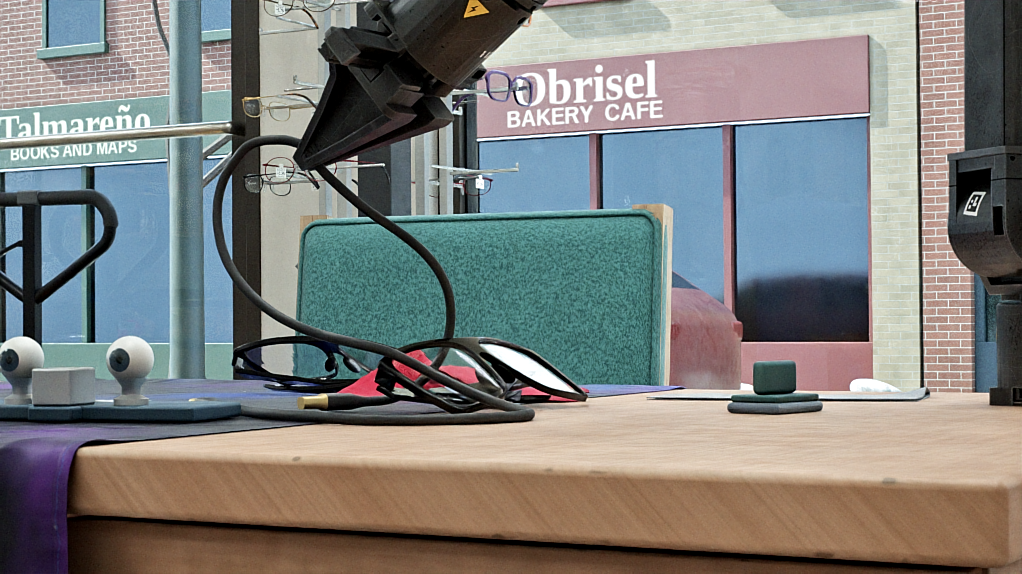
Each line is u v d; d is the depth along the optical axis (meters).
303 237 2.003
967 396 1.148
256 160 3.262
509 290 1.895
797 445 0.724
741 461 0.646
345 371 1.952
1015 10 1.001
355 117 0.979
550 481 0.638
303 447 0.737
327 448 0.730
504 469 0.648
